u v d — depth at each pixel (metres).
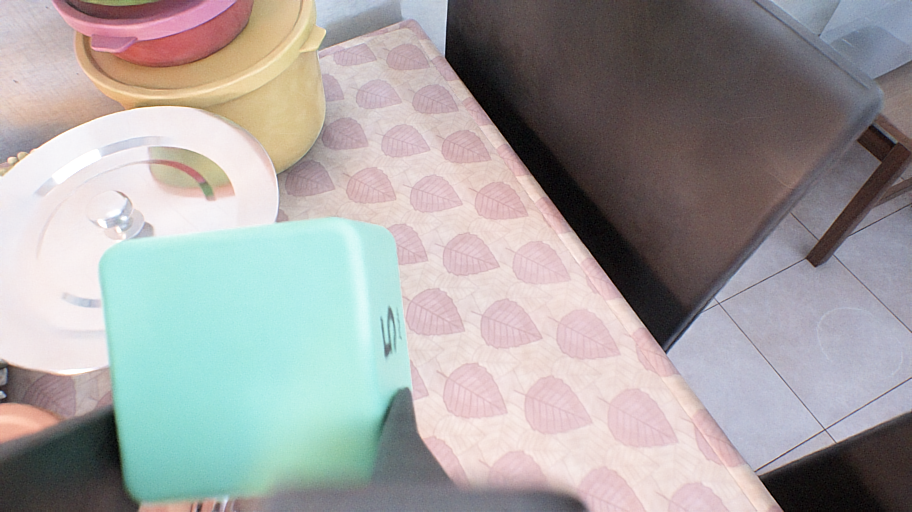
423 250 0.460
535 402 0.392
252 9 0.422
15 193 0.341
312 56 0.445
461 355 0.412
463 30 0.579
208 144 0.357
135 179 0.345
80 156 0.357
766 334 1.195
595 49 0.429
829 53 0.304
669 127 0.393
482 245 0.460
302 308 0.120
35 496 0.104
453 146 0.515
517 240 0.460
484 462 0.374
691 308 0.447
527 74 0.514
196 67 0.393
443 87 0.555
